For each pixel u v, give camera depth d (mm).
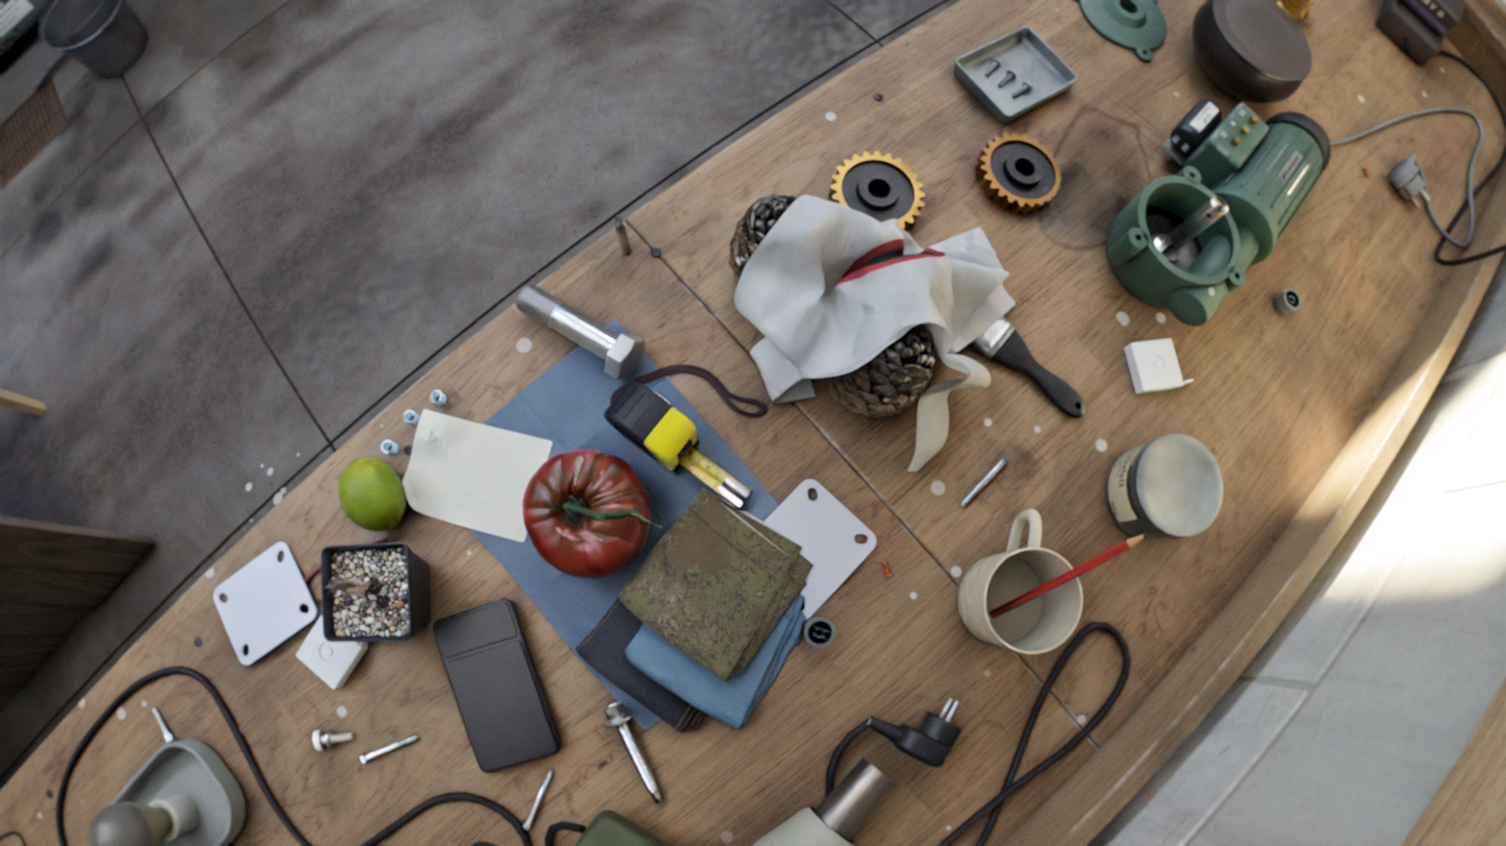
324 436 1522
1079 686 625
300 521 624
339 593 552
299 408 1527
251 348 1548
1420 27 761
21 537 1048
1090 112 738
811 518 640
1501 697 310
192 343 1545
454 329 1574
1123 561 647
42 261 1572
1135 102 746
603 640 600
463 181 1643
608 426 650
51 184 1618
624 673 595
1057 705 621
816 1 1780
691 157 1672
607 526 576
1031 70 741
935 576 639
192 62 1701
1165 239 667
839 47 1752
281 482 1495
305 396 1533
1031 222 707
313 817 574
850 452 656
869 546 637
